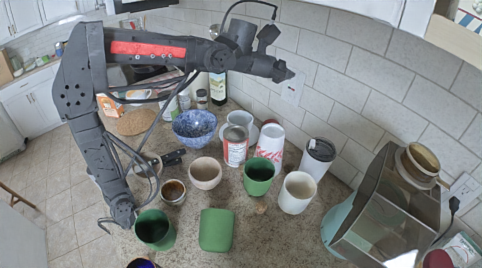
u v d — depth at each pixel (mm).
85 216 1136
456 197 237
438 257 192
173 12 996
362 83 374
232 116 655
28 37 1417
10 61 1191
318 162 423
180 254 353
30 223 795
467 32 52
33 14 1203
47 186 1251
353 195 323
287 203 411
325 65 435
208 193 487
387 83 325
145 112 744
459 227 234
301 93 532
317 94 488
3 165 1267
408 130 317
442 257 189
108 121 702
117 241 350
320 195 489
